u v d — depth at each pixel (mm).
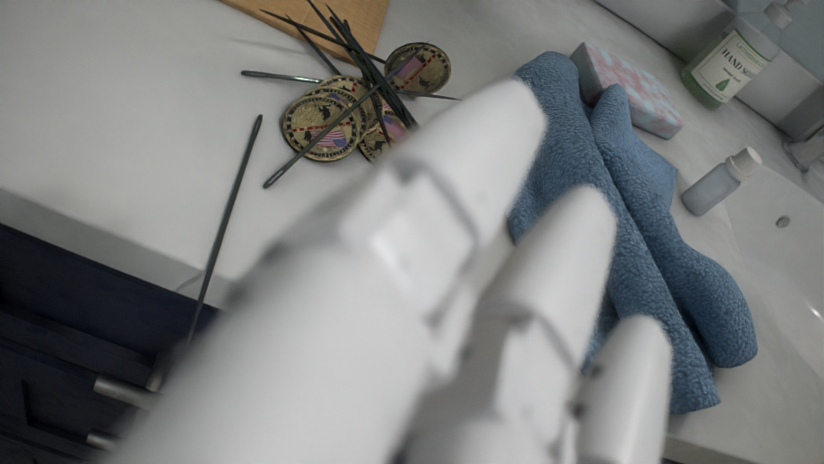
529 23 580
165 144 294
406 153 56
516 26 561
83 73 292
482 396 51
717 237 528
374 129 361
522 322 64
